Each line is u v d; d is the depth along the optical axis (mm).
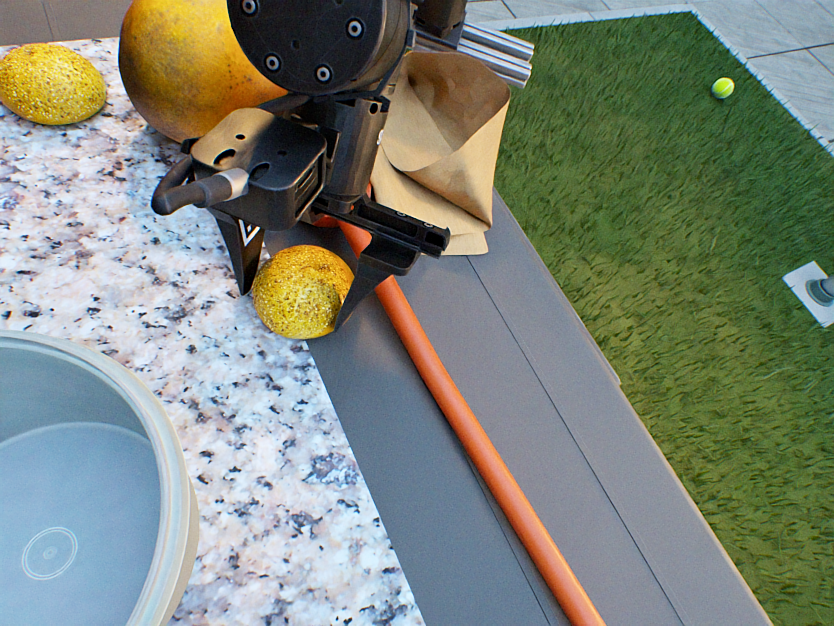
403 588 294
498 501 321
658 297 1239
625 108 1591
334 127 259
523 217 1259
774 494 1052
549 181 1345
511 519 316
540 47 1640
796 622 933
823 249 1490
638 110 1581
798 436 1139
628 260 1275
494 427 357
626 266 1264
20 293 321
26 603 249
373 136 274
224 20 333
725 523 994
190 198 168
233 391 324
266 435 316
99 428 293
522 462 350
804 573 984
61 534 265
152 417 202
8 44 415
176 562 183
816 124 1837
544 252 1220
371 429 336
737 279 1339
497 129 414
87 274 338
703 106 1707
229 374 329
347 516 305
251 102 363
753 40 2036
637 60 1747
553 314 417
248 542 286
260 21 187
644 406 1079
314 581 285
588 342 414
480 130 396
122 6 467
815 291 1369
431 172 395
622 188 1392
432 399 356
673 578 337
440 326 386
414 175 401
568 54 1634
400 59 242
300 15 185
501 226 450
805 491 1074
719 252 1373
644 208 1379
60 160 373
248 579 278
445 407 338
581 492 350
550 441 362
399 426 341
